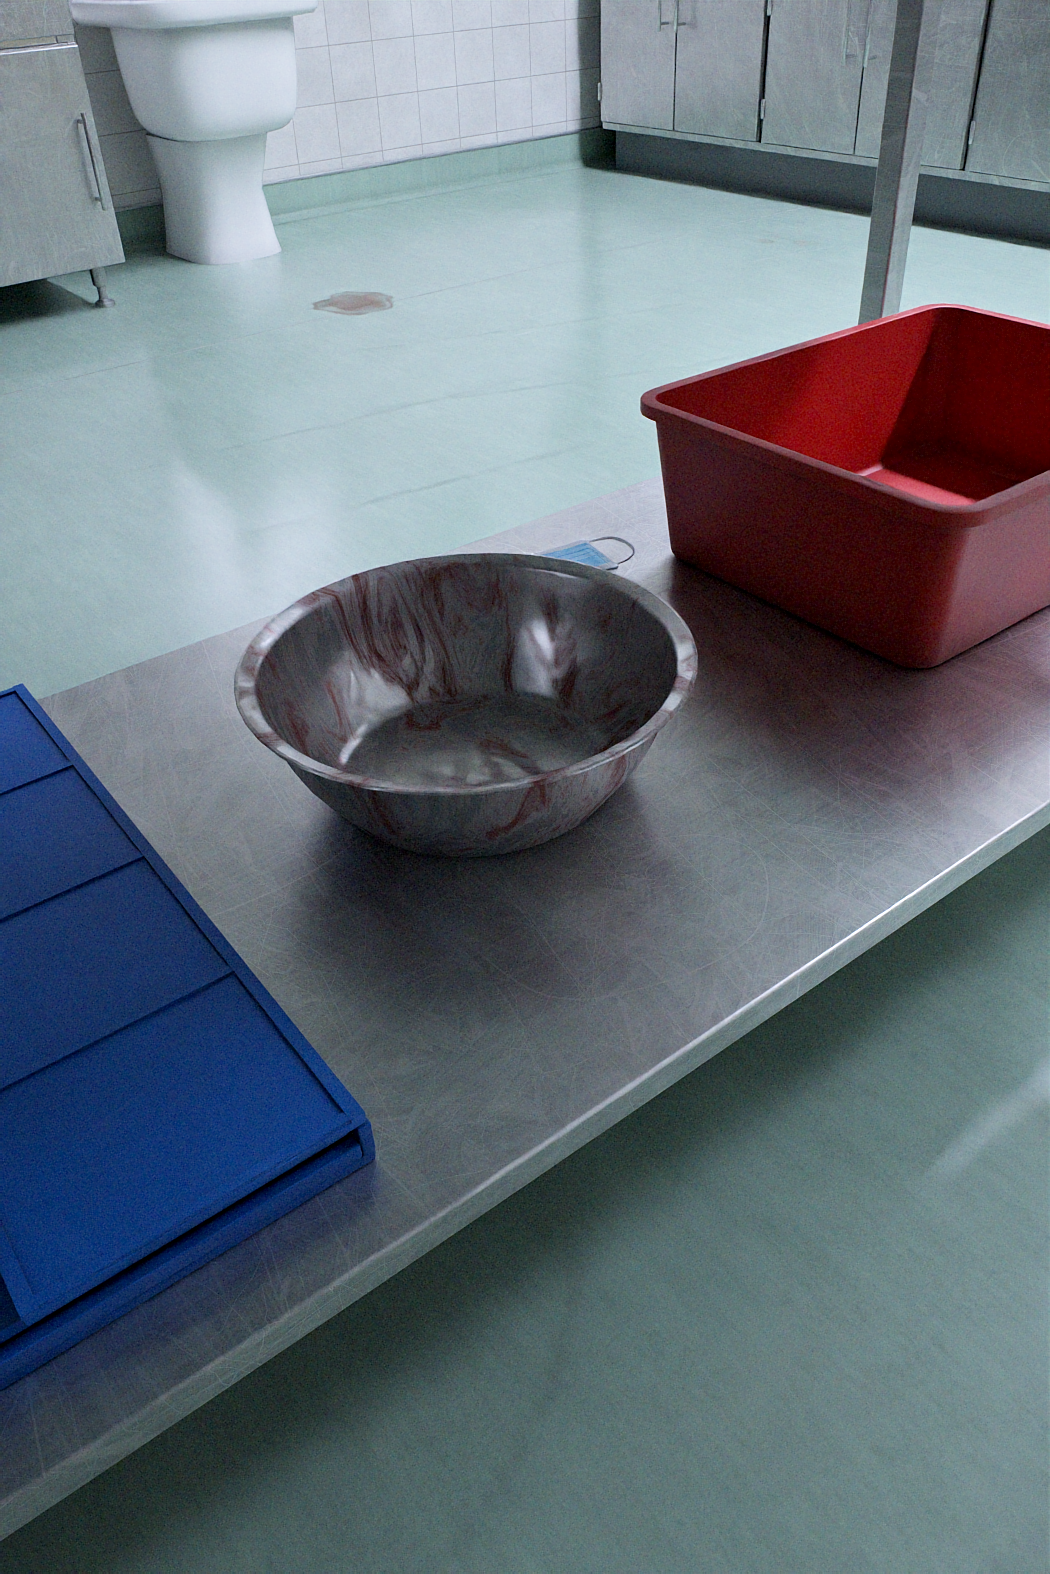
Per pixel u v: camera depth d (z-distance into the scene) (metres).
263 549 1.700
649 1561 0.640
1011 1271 0.766
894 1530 0.646
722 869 0.768
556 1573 0.637
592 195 3.691
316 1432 0.703
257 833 0.819
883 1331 0.738
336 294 2.843
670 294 2.711
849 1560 0.635
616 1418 0.703
